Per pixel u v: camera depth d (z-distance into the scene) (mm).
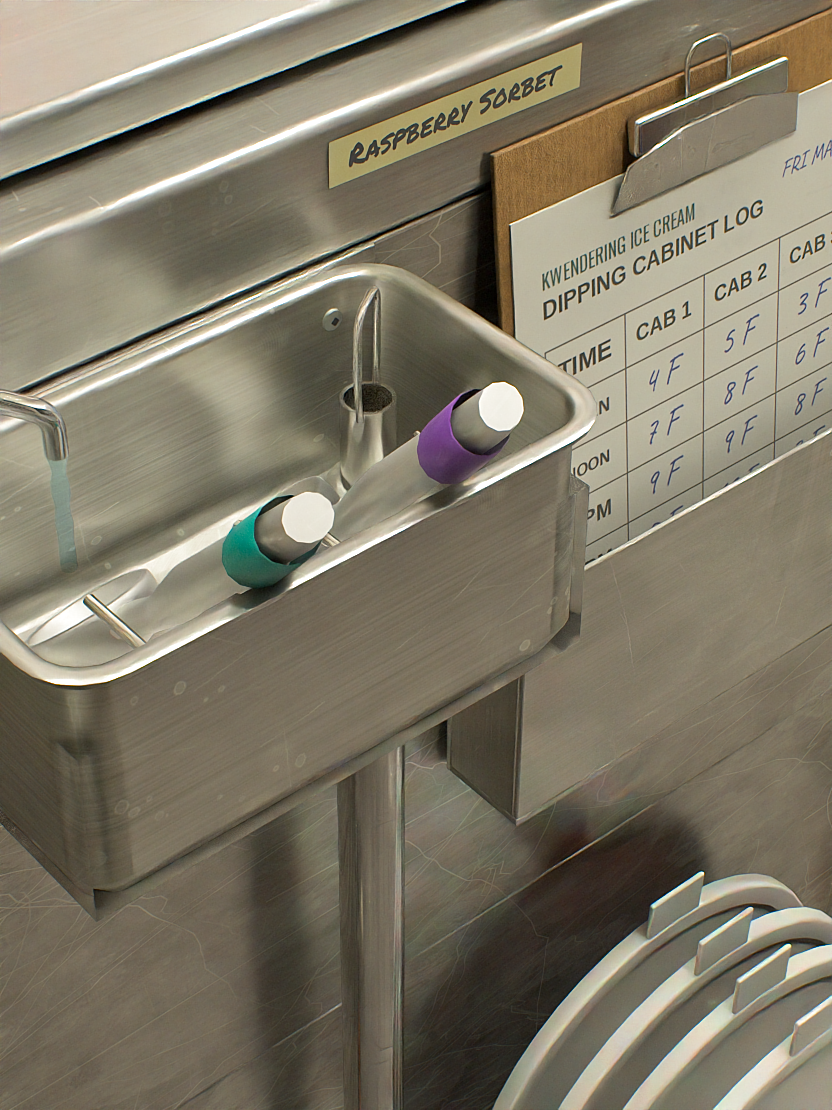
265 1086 1156
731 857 1363
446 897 1179
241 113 858
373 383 892
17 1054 1013
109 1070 1063
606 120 950
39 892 968
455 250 939
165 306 848
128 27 851
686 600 1085
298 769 812
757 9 985
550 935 1268
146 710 743
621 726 1103
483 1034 1275
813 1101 1229
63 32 848
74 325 823
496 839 1183
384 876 1031
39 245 796
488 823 1170
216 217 842
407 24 912
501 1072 1310
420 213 913
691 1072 1203
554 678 1044
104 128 828
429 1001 1219
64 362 829
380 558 783
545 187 943
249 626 756
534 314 968
